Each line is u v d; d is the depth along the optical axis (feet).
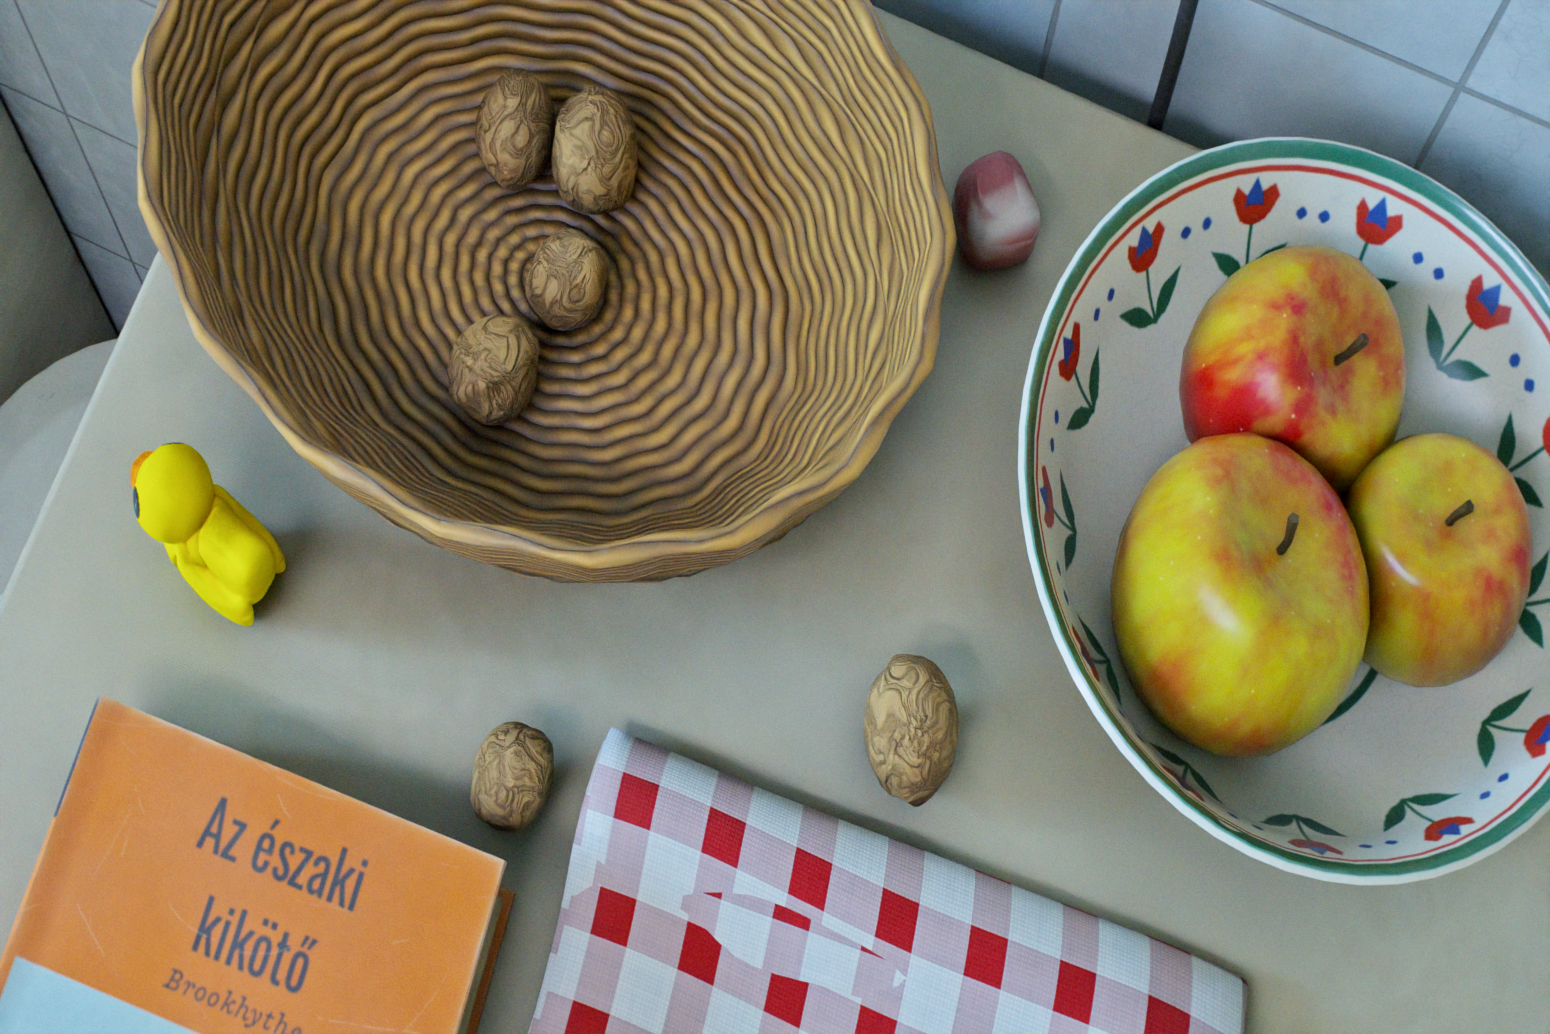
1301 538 1.812
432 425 2.085
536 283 2.076
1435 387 2.039
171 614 2.030
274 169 2.116
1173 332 2.055
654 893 1.909
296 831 1.846
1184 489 1.807
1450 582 1.817
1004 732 2.019
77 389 3.849
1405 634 1.851
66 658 2.010
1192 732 1.839
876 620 2.054
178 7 1.981
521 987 1.916
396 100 2.211
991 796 1.996
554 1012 1.886
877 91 2.013
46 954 1.801
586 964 1.901
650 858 1.907
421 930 1.820
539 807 1.928
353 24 2.166
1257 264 1.932
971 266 2.196
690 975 1.901
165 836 1.840
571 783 1.985
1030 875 1.970
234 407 2.109
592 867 1.916
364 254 2.149
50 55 3.638
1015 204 2.136
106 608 2.029
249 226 2.071
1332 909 1.970
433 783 1.980
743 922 1.902
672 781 1.921
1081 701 2.033
